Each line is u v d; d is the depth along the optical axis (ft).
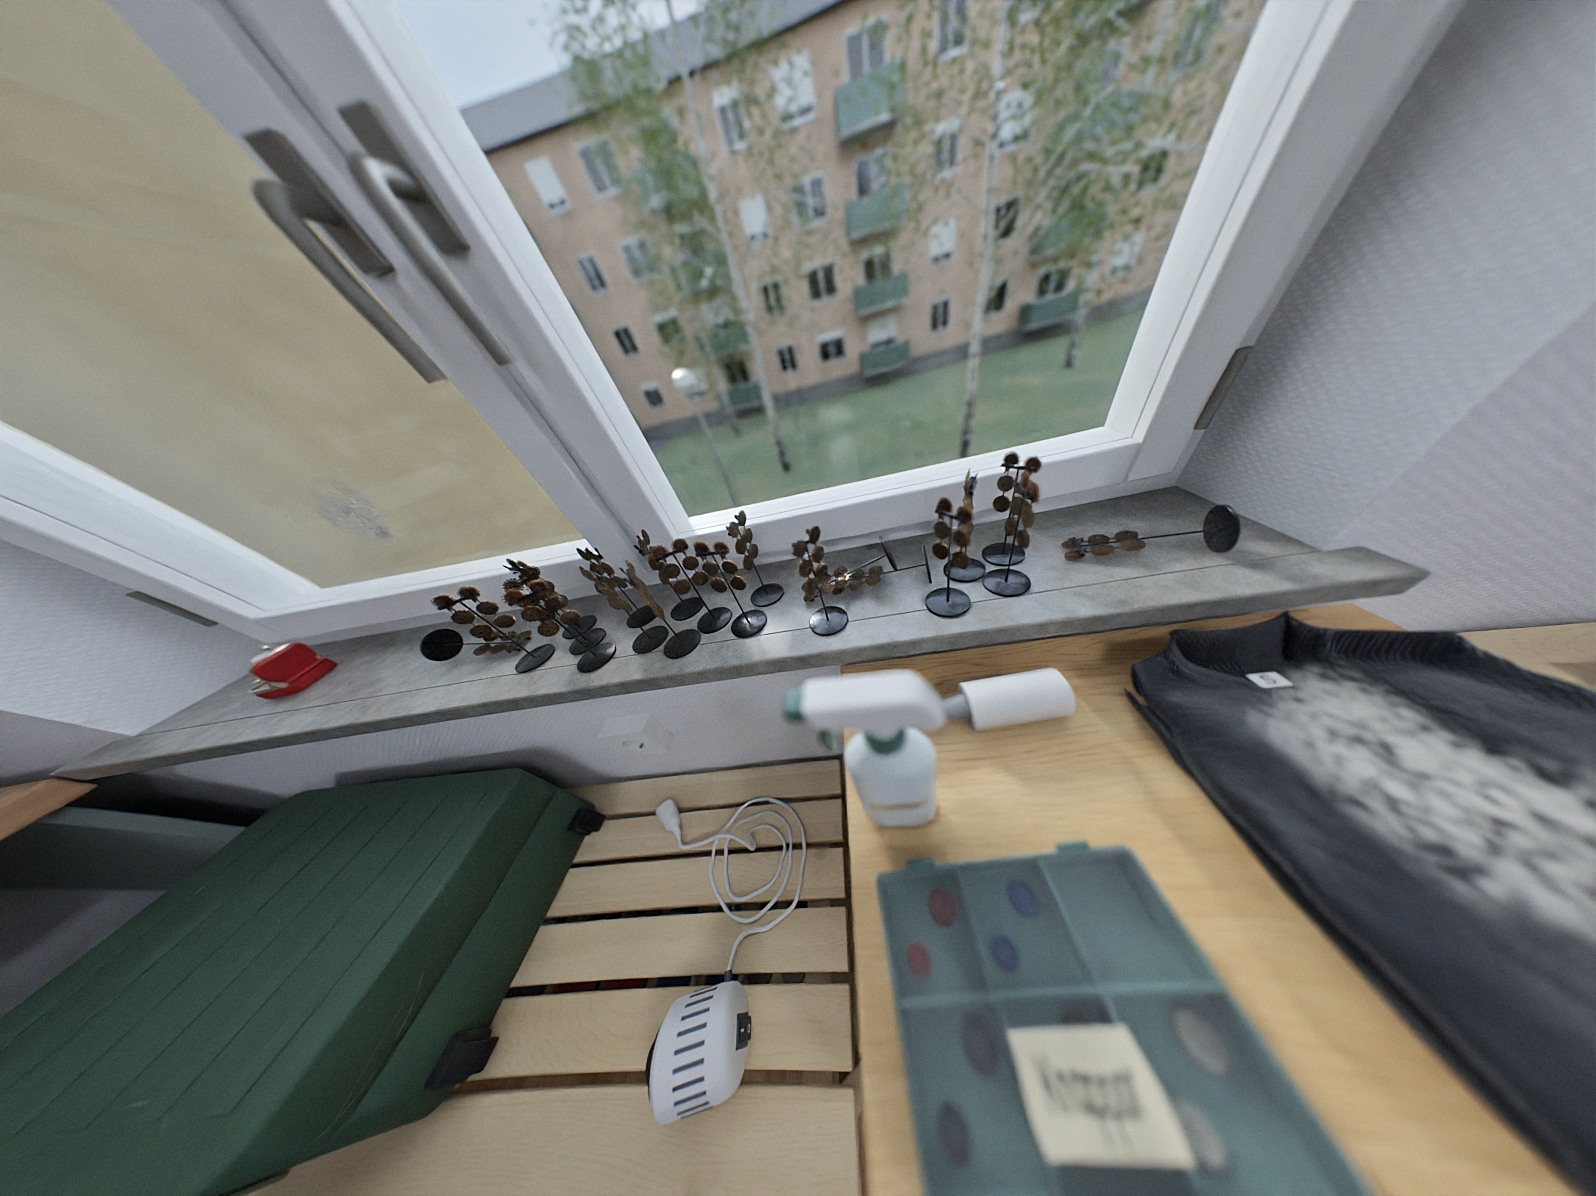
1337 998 0.734
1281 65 0.973
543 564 1.876
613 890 2.023
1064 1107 0.631
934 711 0.644
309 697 1.910
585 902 2.013
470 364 1.261
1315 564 1.179
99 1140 1.315
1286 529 1.298
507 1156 1.468
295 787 2.524
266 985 1.495
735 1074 1.346
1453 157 0.943
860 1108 1.770
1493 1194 0.615
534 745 2.208
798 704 0.663
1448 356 0.962
